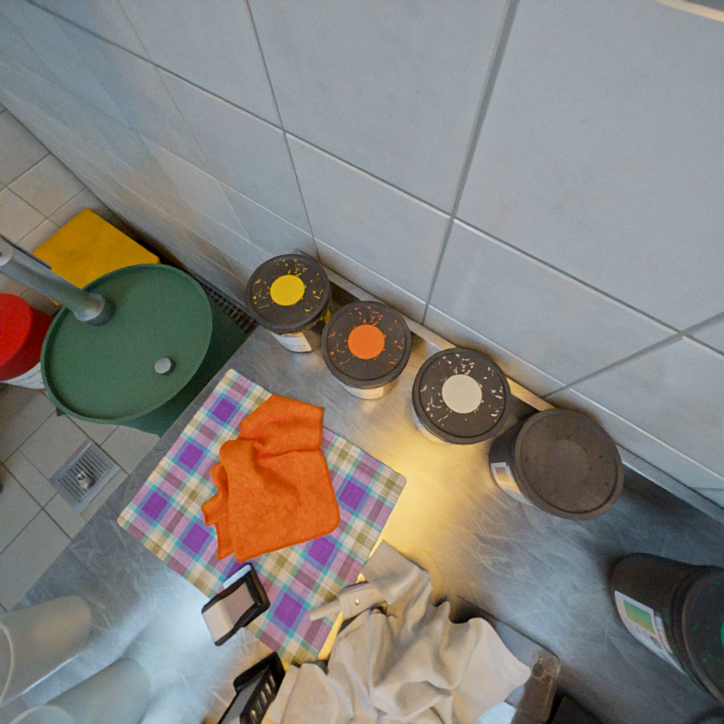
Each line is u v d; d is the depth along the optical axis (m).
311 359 0.550
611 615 0.418
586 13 0.144
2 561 1.274
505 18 0.163
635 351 0.282
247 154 0.405
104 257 1.301
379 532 0.457
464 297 0.370
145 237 1.510
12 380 1.183
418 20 0.184
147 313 0.743
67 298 0.650
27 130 1.139
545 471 0.370
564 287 0.273
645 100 0.155
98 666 0.419
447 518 0.462
